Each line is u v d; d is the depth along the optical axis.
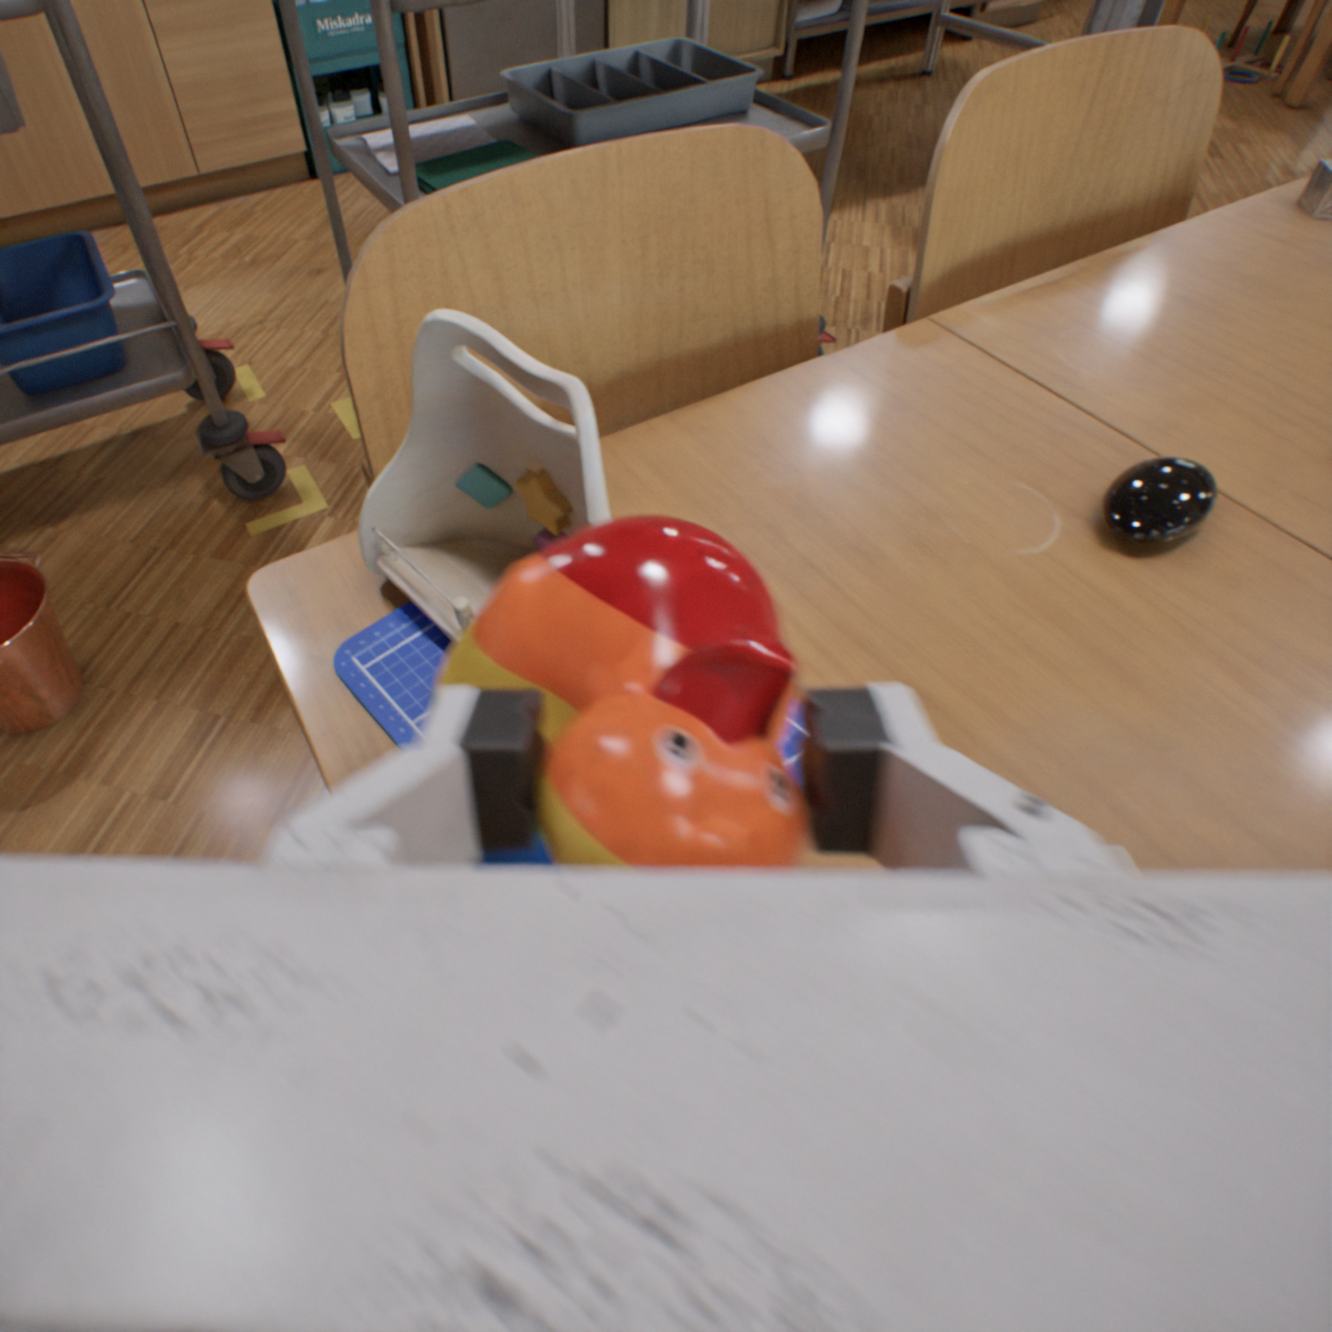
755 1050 0.060
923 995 0.063
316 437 1.873
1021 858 0.086
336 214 1.618
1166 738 0.444
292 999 0.066
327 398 1.975
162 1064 0.061
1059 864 0.085
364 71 3.020
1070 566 0.530
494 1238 0.050
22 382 1.435
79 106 2.379
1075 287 0.770
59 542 1.655
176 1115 0.058
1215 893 0.071
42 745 1.335
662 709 0.113
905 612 0.506
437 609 0.480
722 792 0.105
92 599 1.550
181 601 1.543
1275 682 0.467
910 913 0.070
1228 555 0.535
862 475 0.593
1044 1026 0.060
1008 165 0.819
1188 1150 0.052
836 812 0.111
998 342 0.708
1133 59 0.830
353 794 0.101
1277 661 0.477
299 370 2.058
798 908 0.071
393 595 0.522
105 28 2.302
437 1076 0.060
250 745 1.331
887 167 2.857
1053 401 0.650
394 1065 0.060
